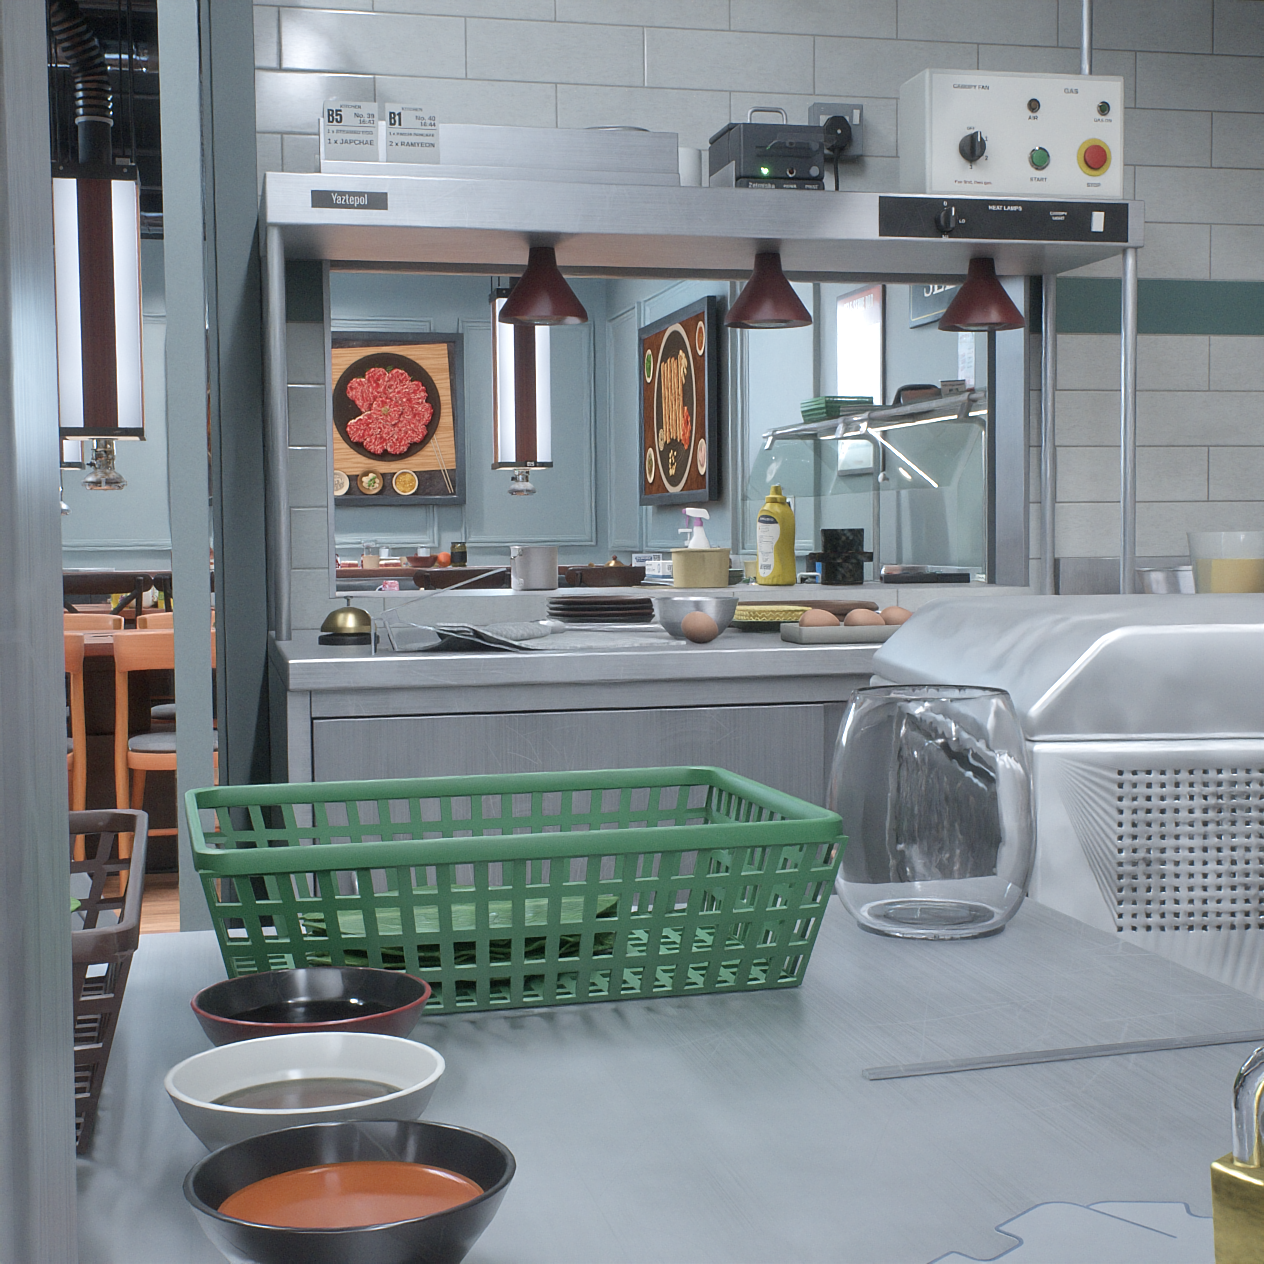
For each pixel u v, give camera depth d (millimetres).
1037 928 796
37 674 77
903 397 5289
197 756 2116
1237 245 3389
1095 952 750
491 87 3072
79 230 5813
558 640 2534
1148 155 3341
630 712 2431
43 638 80
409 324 10601
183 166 2082
